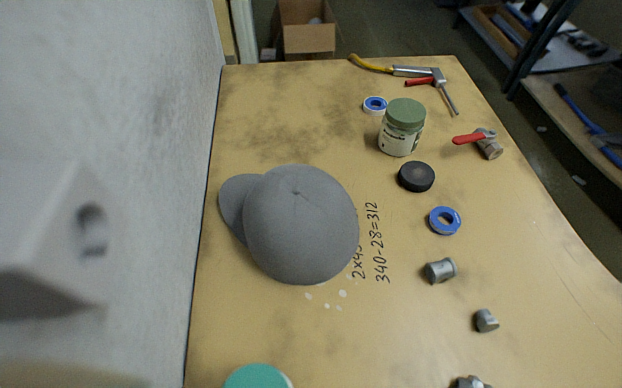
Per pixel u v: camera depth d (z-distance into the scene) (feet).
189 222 1.639
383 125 2.030
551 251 1.721
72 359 0.746
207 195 1.918
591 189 5.373
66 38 0.812
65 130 0.763
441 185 1.989
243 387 1.070
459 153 2.159
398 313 1.515
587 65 6.661
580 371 1.390
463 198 1.931
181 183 1.565
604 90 5.842
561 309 1.534
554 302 1.553
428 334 1.459
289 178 1.512
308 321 1.488
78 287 0.574
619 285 1.621
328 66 2.777
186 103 1.735
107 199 0.688
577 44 7.013
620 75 5.639
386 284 1.600
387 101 2.491
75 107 0.804
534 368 1.380
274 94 2.526
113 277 0.686
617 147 5.145
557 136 6.172
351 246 1.614
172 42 1.562
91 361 0.801
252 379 1.085
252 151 2.145
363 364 1.382
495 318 1.418
